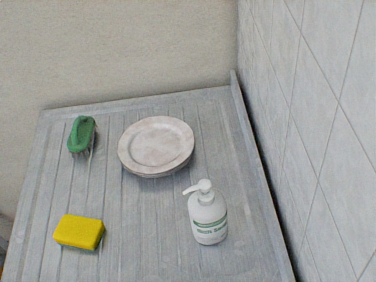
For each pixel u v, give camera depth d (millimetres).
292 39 575
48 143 1108
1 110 1222
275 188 853
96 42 1077
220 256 827
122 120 1142
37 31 1033
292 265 790
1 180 1477
